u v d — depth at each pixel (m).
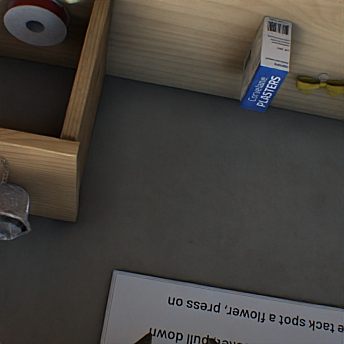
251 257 0.797
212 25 0.755
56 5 0.754
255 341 0.750
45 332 0.731
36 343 0.725
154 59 0.828
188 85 0.867
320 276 0.798
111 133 0.842
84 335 0.735
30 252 0.766
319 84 0.814
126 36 0.795
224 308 0.762
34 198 0.736
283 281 0.789
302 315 0.769
